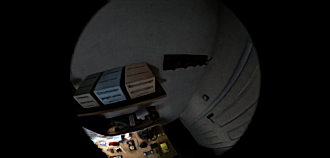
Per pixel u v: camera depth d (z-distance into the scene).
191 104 1.062
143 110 0.414
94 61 0.183
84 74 0.172
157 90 0.259
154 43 0.290
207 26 0.349
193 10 0.238
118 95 0.175
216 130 0.583
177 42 0.341
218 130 0.552
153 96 0.232
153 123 0.478
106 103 0.164
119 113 0.451
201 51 0.482
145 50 0.291
